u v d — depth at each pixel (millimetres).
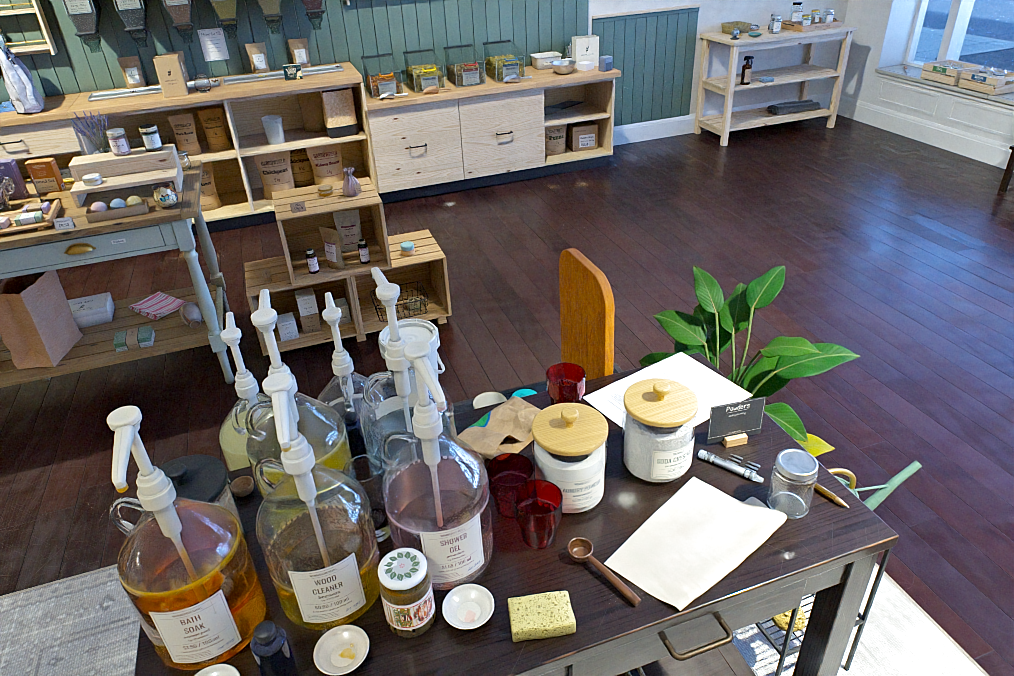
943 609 2030
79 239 2669
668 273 3875
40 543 2422
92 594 2222
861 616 1780
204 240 3410
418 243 3494
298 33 4652
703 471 1309
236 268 4208
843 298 3551
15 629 2126
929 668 1878
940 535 2257
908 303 3479
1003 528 2268
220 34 4504
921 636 1957
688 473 1306
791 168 5181
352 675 998
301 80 4399
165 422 2964
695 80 5831
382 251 3371
